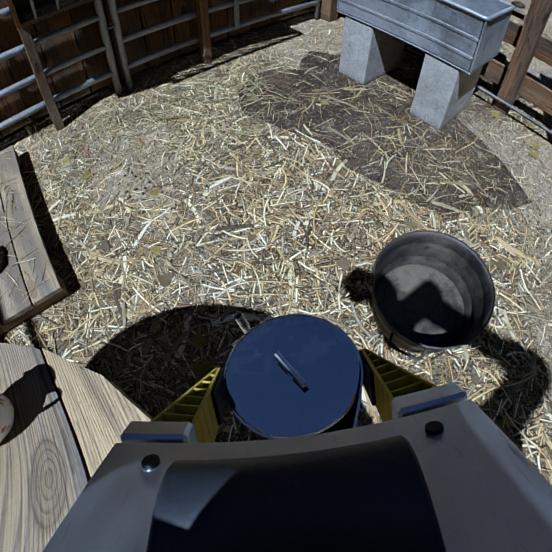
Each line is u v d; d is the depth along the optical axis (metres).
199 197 1.406
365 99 1.901
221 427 0.822
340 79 2.035
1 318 0.895
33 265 1.042
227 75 2.040
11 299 0.944
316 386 0.167
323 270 1.194
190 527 0.063
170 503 0.066
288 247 1.257
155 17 1.889
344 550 0.059
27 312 0.970
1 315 0.902
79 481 0.302
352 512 0.062
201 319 1.057
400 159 1.581
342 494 0.065
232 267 1.191
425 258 1.181
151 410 0.839
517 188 1.466
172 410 0.140
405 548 0.059
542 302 1.066
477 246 1.254
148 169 1.505
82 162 1.524
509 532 0.061
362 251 1.248
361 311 1.087
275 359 0.182
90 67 1.784
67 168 1.495
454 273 1.135
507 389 0.868
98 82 1.869
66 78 1.715
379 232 1.306
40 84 1.478
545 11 1.419
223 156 1.571
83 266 1.157
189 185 1.448
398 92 1.965
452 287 1.131
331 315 1.079
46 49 1.546
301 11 2.628
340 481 0.067
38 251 1.084
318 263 1.213
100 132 1.674
